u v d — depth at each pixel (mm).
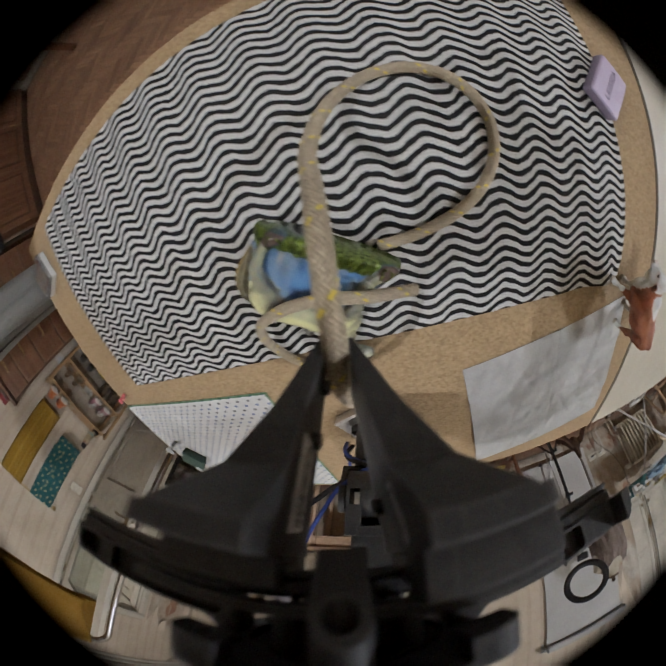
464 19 67
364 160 159
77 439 1211
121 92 104
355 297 173
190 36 83
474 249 188
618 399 289
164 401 374
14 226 533
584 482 1288
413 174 161
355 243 183
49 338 943
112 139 135
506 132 126
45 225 183
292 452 54
